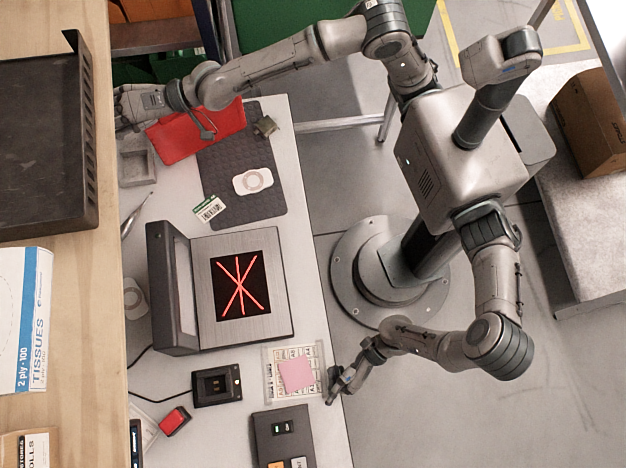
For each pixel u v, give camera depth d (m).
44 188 0.822
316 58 0.901
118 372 0.737
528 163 1.095
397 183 2.418
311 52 0.893
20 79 0.886
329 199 2.384
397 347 1.119
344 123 2.267
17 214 0.807
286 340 1.287
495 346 0.792
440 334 0.948
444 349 0.912
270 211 1.394
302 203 1.408
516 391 2.124
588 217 2.140
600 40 1.640
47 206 0.812
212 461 1.194
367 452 2.036
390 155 2.465
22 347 0.699
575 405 2.112
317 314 1.309
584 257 2.083
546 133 1.119
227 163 1.438
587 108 2.061
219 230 1.377
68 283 0.777
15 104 0.870
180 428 1.187
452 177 1.024
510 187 1.039
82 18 0.935
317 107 2.543
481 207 1.040
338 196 2.390
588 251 2.091
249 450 1.203
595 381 2.145
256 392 1.245
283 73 0.930
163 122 1.237
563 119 2.226
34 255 0.742
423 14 1.635
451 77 2.616
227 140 1.462
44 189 0.822
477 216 1.049
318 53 0.893
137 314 1.291
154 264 1.138
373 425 2.069
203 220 1.380
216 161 1.440
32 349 0.700
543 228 2.360
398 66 1.017
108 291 0.775
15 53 0.908
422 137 1.080
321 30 0.878
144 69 1.649
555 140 2.255
